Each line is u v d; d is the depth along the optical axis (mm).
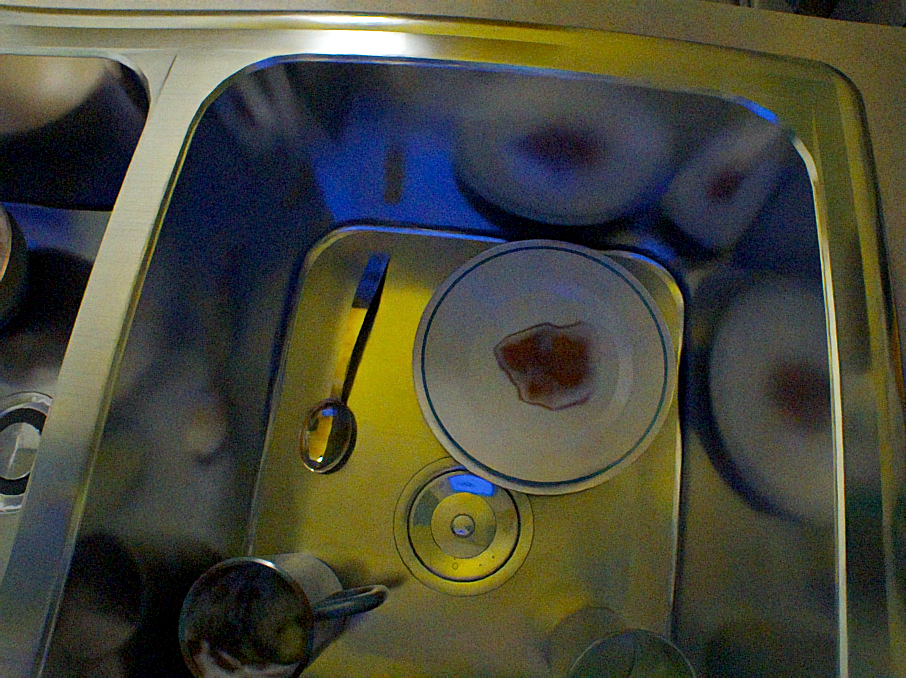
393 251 474
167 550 309
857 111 291
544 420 424
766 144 308
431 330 437
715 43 312
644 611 386
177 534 319
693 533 378
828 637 223
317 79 328
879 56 308
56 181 464
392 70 316
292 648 378
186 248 309
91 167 438
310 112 355
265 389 425
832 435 244
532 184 403
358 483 419
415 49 310
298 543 407
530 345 441
